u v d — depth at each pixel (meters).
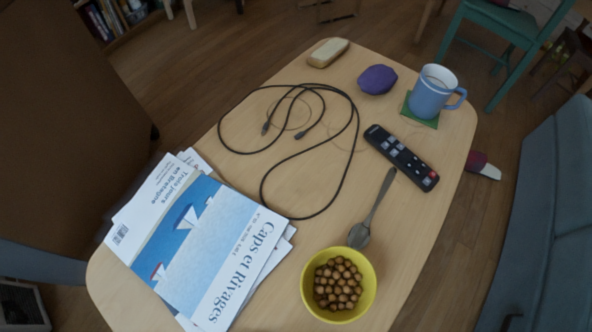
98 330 0.557
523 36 0.687
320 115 0.471
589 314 0.241
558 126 0.634
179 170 0.398
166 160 0.407
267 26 1.355
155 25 1.449
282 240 0.348
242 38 1.288
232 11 1.480
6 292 0.422
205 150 0.433
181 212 0.361
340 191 0.397
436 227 0.366
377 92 0.480
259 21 1.391
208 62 1.178
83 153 0.424
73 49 0.397
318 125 0.463
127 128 0.640
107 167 0.510
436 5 1.665
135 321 0.283
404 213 0.378
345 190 0.398
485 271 0.682
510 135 0.978
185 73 1.138
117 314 0.284
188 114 0.996
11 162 0.227
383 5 1.565
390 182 0.402
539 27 1.657
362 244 0.350
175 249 0.332
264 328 0.294
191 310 0.290
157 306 0.298
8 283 0.450
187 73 1.138
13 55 0.225
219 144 0.439
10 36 0.211
